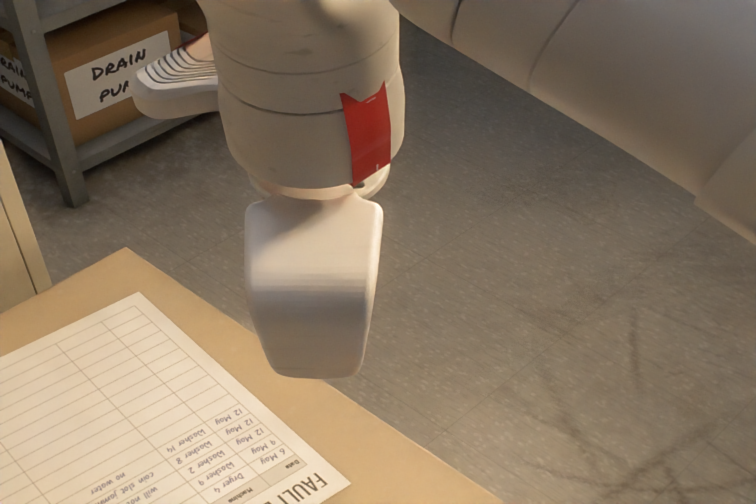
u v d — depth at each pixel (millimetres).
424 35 2592
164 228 2026
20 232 915
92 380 827
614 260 1921
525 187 2100
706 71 239
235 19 349
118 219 2051
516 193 2085
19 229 912
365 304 415
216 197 2098
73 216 2062
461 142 2228
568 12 252
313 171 419
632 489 1524
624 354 1737
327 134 400
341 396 810
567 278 1887
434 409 1655
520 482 1540
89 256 1966
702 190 251
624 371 1707
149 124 2118
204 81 448
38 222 2049
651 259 1921
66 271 1934
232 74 386
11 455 770
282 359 442
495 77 2430
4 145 2261
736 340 1754
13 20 1745
